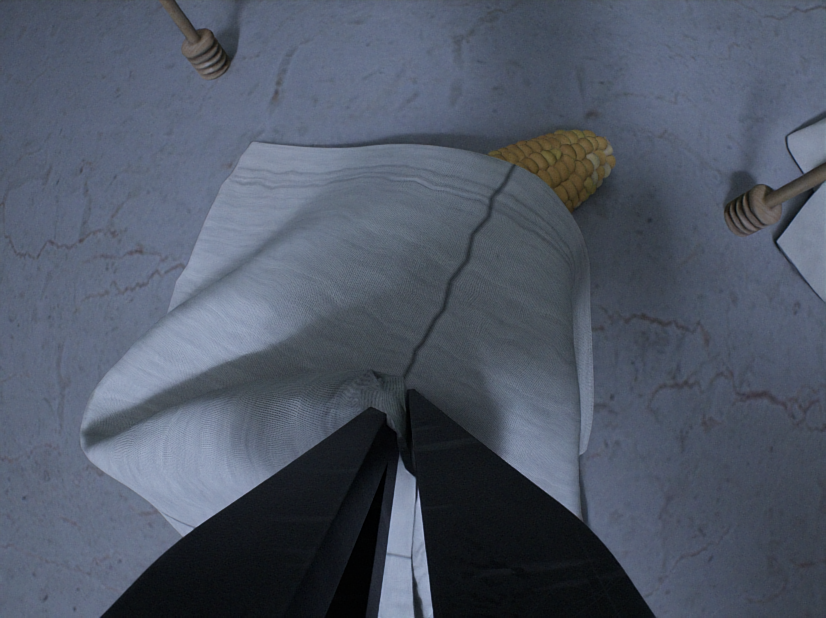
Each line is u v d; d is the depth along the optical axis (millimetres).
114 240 215
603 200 198
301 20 225
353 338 147
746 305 186
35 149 231
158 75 229
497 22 216
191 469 122
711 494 176
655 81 205
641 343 188
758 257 189
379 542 76
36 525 197
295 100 217
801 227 178
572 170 164
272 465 112
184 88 225
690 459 179
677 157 199
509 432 150
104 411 155
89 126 229
